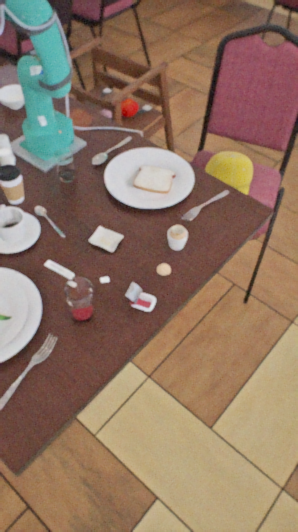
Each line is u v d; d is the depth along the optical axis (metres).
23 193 1.261
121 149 1.432
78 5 2.812
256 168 1.814
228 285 2.024
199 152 1.890
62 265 1.129
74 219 1.232
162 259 1.147
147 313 1.043
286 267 2.096
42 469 1.520
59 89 1.169
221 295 1.989
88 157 1.404
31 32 1.021
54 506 1.450
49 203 1.270
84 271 1.118
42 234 1.194
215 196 1.300
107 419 1.632
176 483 1.500
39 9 0.995
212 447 1.576
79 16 2.853
